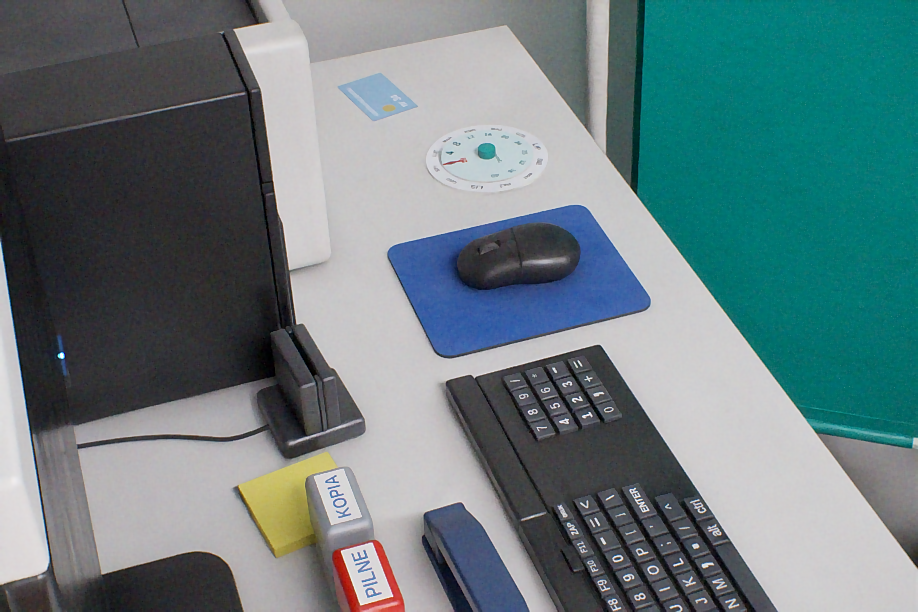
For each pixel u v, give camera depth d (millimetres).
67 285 1144
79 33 1363
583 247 1391
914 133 1599
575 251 1347
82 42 1349
